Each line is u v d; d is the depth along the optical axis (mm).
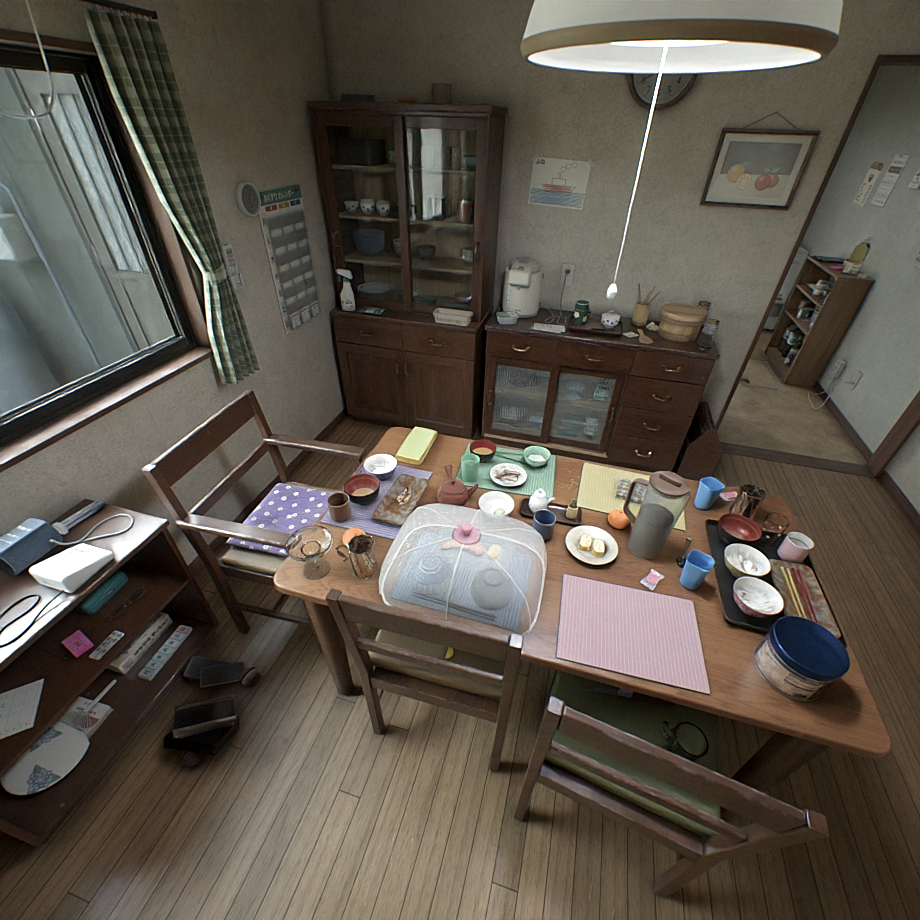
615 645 1090
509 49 2099
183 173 1556
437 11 2091
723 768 1503
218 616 1912
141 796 1402
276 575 1236
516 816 1365
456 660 1321
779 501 1535
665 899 1243
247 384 2198
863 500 2624
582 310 2454
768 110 1980
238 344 1954
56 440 1406
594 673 1037
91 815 1361
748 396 3621
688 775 750
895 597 2077
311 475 2683
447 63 2192
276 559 1607
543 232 2511
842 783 1476
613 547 1328
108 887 1235
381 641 1364
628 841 1343
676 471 2741
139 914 1195
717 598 1210
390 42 2206
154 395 1720
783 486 2710
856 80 1856
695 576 1188
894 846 1349
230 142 1838
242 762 1482
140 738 1532
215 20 1672
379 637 1374
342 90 2379
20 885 1234
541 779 1144
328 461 2797
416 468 1627
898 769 1513
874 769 1511
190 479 1966
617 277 2541
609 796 1097
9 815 1294
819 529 2422
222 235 1886
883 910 1236
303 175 2306
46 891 1226
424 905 1222
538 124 2234
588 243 2481
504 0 2007
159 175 1501
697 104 2031
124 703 1547
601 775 946
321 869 1276
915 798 1448
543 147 2283
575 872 1284
